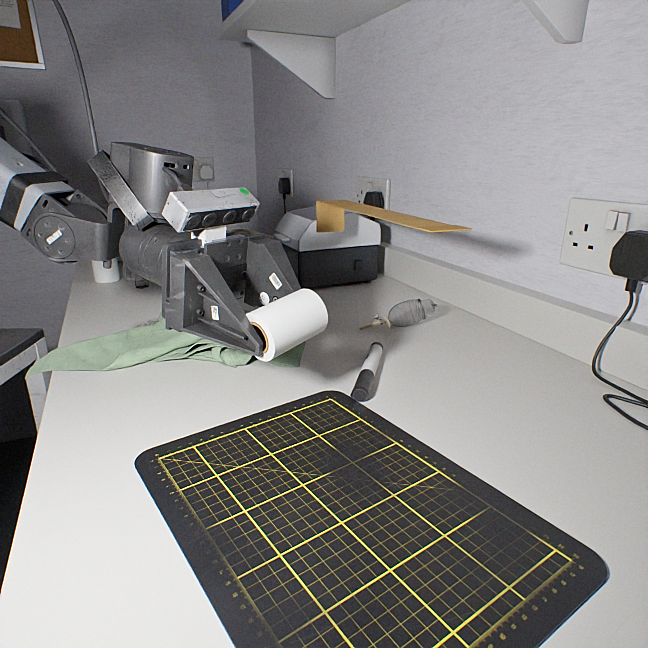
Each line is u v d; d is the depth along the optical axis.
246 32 1.095
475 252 0.810
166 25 1.662
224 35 1.154
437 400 0.517
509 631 0.269
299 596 0.288
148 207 0.465
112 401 0.514
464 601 0.286
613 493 0.380
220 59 1.757
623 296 0.583
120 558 0.318
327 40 1.162
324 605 0.283
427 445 0.434
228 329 0.414
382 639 0.264
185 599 0.289
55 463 0.414
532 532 0.337
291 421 0.472
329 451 0.425
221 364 0.603
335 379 0.564
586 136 0.601
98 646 0.263
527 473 0.402
